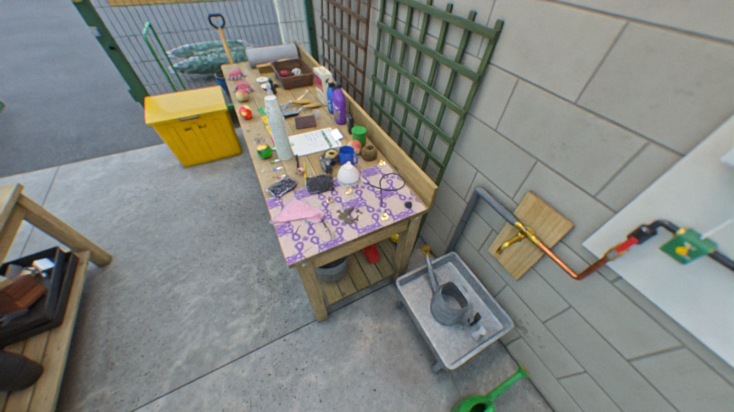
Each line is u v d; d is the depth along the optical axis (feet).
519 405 4.524
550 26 2.642
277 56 7.320
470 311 3.981
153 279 5.821
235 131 8.975
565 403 4.182
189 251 6.333
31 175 7.897
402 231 4.352
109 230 6.659
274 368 4.762
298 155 4.708
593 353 3.434
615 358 3.188
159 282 5.780
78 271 5.235
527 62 2.960
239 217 7.096
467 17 3.456
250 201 7.506
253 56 7.062
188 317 5.304
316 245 3.329
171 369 4.694
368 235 3.683
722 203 1.982
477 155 4.109
